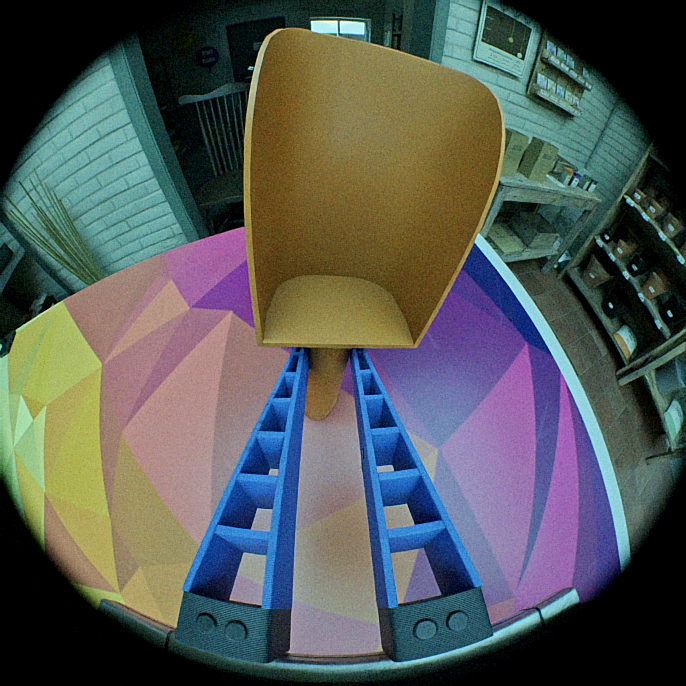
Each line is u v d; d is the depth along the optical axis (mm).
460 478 176
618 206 783
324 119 58
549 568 115
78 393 203
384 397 83
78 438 175
